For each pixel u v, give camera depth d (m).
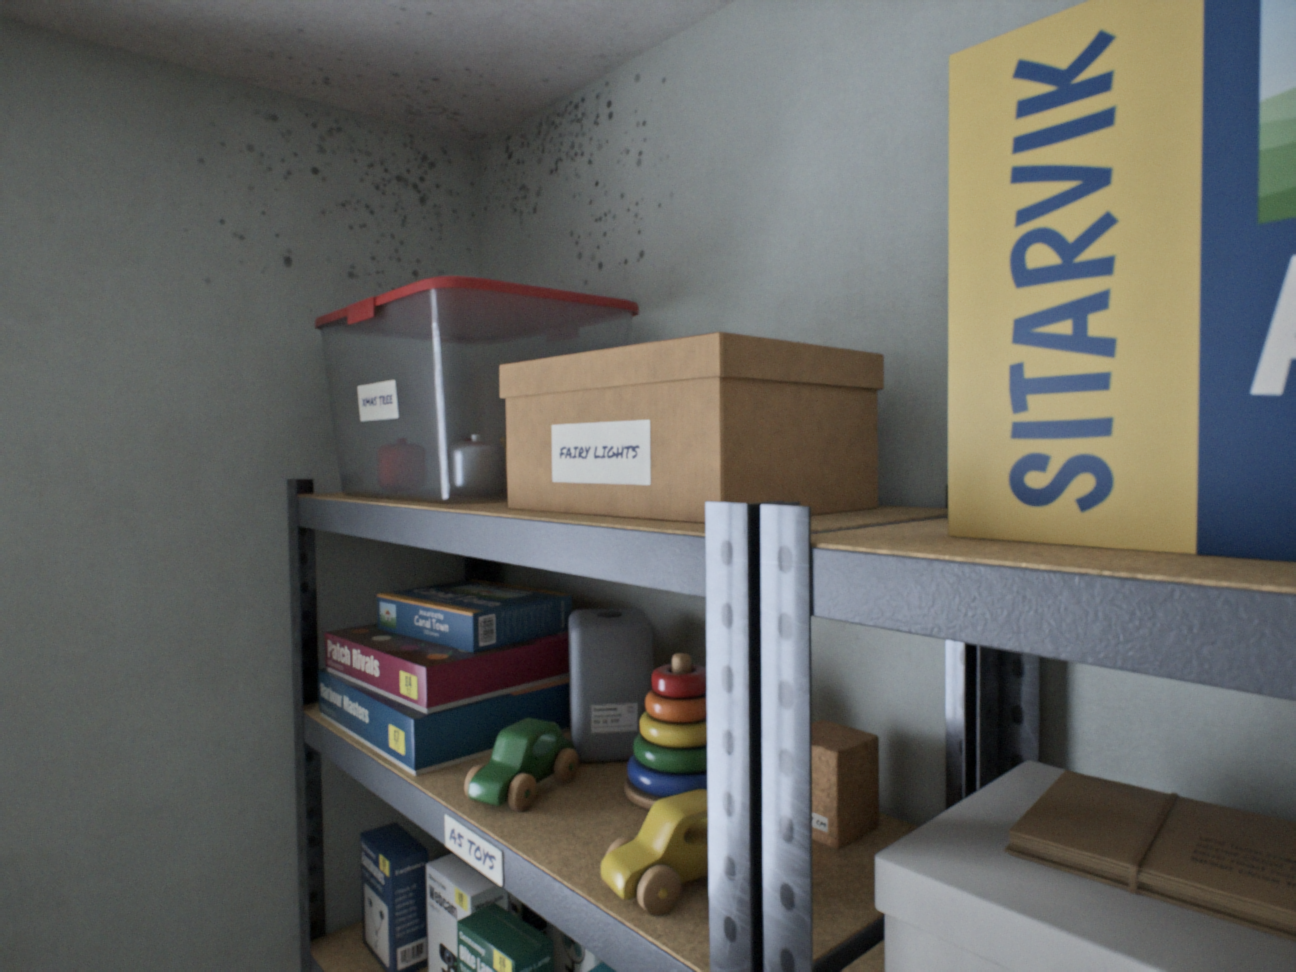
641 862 0.594
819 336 0.808
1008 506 0.441
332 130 1.127
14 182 0.900
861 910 0.588
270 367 1.080
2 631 0.901
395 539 0.835
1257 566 0.340
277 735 1.095
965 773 0.653
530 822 0.734
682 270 0.949
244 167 1.054
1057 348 0.419
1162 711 0.594
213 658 1.041
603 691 0.863
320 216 1.119
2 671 0.901
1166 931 0.372
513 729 0.798
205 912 1.041
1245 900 0.375
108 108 0.956
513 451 0.735
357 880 1.172
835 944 0.548
